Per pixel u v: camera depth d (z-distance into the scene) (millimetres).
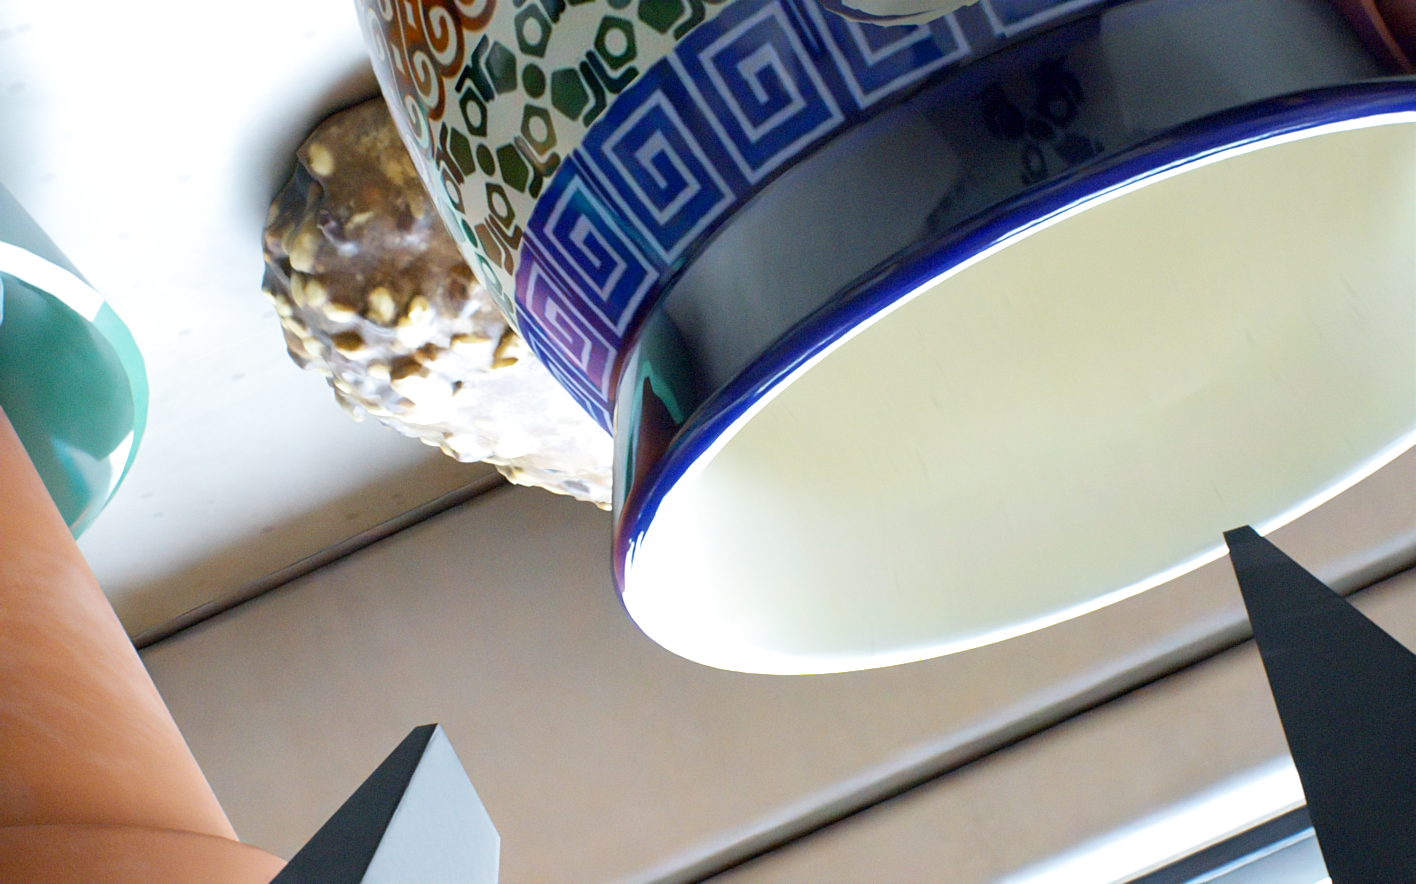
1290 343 298
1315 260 295
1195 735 436
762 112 242
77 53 340
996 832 438
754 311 238
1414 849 155
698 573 277
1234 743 435
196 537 449
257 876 304
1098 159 228
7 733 297
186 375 408
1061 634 439
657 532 252
